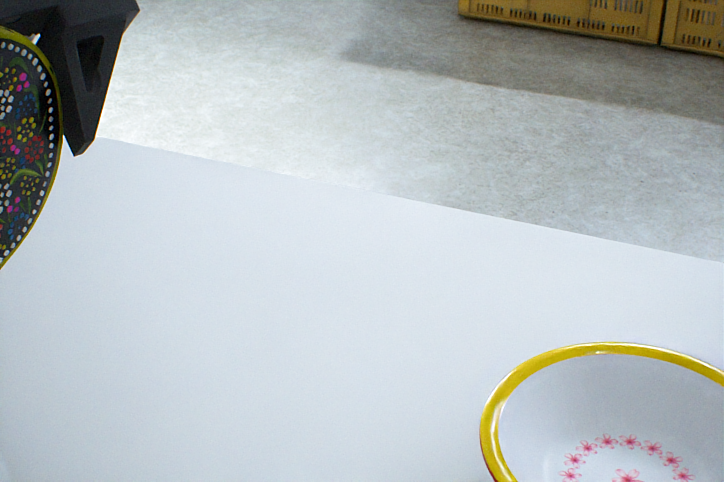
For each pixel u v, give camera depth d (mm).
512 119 2934
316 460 946
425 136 2864
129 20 495
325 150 2807
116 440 961
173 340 1062
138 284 1128
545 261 1163
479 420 984
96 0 479
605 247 1183
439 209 1235
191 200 1244
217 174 1285
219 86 3057
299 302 1108
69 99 489
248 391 1010
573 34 3321
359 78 3099
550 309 1103
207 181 1274
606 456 944
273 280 1135
